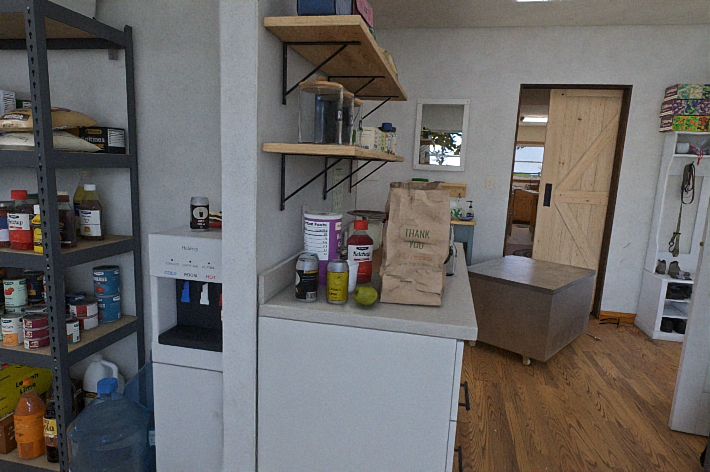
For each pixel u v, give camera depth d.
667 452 2.170
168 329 1.632
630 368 3.098
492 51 3.932
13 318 1.680
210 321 1.651
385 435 1.258
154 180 1.961
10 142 1.550
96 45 1.890
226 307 1.289
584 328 3.532
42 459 1.777
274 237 1.377
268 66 1.234
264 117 1.235
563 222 4.220
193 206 1.571
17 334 1.697
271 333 1.279
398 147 4.228
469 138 4.087
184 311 1.667
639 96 3.760
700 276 2.208
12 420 1.816
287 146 1.202
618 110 3.978
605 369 3.064
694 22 3.555
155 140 1.929
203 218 1.585
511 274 3.231
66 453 1.689
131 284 2.072
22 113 1.548
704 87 3.475
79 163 1.643
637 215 3.909
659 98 3.733
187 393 1.585
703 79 3.648
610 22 3.644
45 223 1.540
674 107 3.539
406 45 4.068
